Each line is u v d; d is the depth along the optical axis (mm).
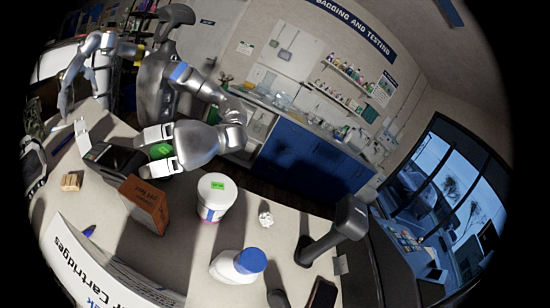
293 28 1265
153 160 231
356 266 240
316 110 1786
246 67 1597
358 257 254
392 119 1655
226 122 347
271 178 1717
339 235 226
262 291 188
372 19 976
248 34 1365
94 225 101
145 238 165
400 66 1217
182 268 164
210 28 1373
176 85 317
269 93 1743
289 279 228
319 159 1510
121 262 84
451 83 615
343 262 283
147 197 144
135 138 181
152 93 319
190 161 204
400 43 1027
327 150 1443
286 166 1602
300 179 1680
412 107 1468
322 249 246
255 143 1667
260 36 1372
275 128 1383
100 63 348
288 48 1401
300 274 245
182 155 196
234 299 157
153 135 179
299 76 1579
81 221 79
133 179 147
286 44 1387
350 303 170
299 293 203
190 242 212
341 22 1125
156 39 261
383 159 2018
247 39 1401
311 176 1641
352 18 1051
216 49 1544
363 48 1249
